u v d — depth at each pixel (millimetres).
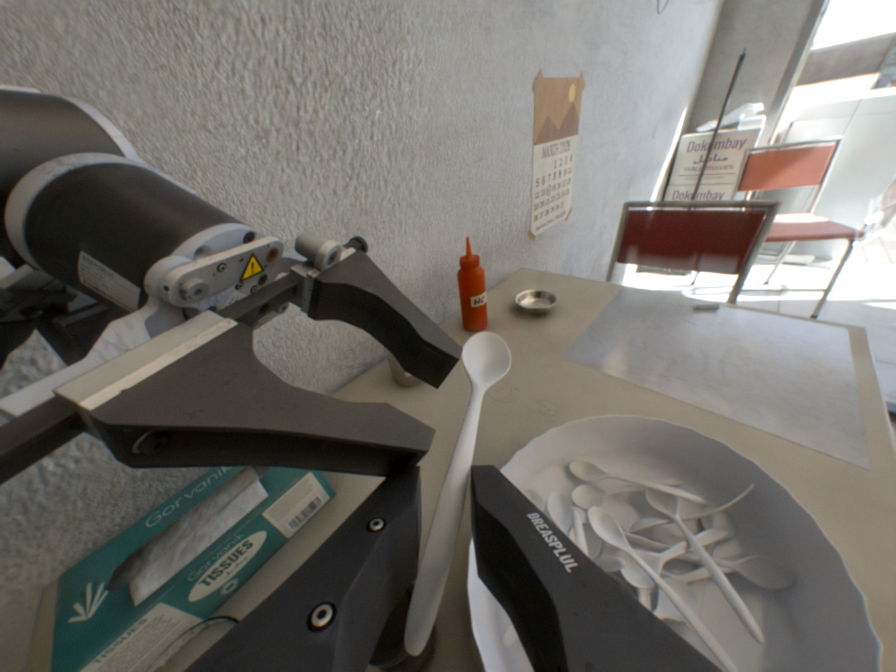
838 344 471
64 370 73
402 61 485
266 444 95
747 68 1792
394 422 95
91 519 381
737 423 386
